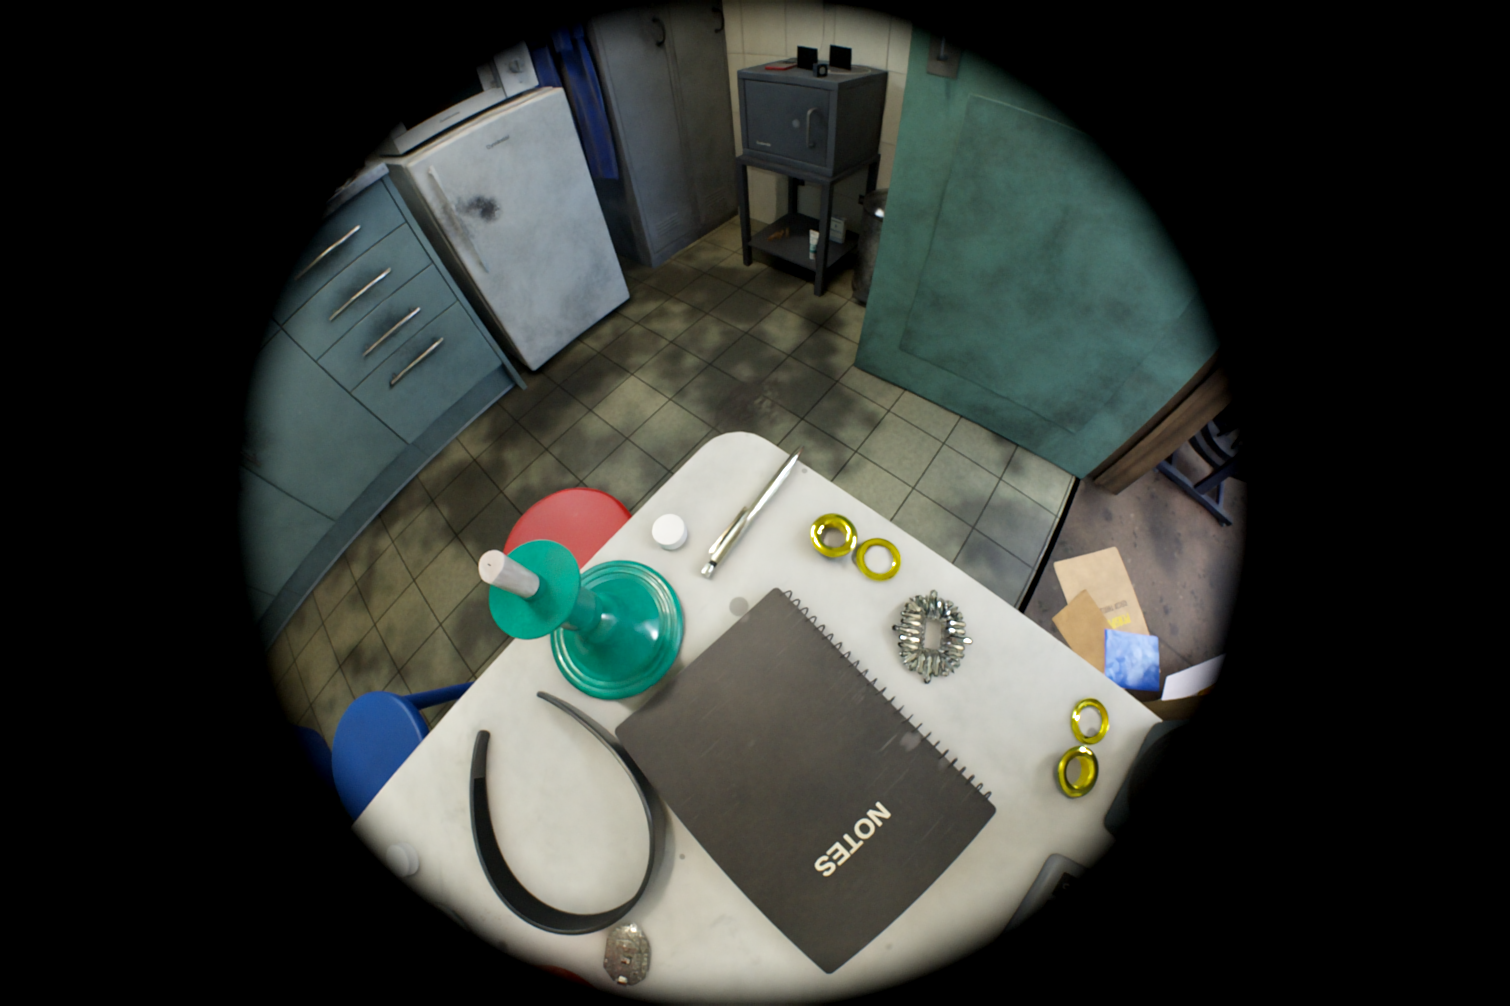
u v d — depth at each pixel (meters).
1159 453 0.870
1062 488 1.096
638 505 1.175
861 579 0.295
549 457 1.279
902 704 0.254
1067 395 0.926
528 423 1.353
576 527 0.670
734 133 1.517
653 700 0.257
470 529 1.182
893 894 0.192
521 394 1.422
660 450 1.256
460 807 0.235
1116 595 0.937
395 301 0.898
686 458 1.235
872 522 0.314
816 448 1.218
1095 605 0.932
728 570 0.306
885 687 0.251
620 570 0.302
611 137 1.176
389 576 1.127
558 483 1.231
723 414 1.299
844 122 0.999
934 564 0.295
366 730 0.525
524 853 0.222
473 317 1.116
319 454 0.923
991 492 1.110
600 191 1.496
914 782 0.222
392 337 0.946
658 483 1.203
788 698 0.252
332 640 1.036
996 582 0.994
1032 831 0.205
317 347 0.782
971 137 0.614
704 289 1.607
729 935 0.195
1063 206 0.609
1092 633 0.902
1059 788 0.215
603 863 0.219
